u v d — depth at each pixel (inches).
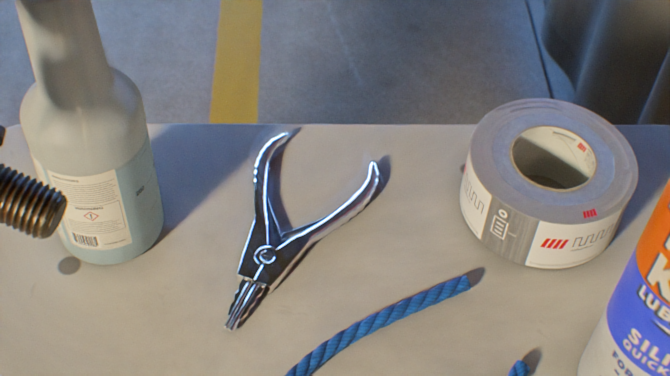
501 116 23.03
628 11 50.55
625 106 53.80
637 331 16.82
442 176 24.15
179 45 70.94
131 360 20.18
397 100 67.72
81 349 20.32
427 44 72.10
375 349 20.59
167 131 24.88
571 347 20.82
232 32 72.20
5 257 21.90
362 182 23.91
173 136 24.76
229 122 65.57
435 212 23.32
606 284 22.02
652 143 25.25
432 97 68.08
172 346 20.46
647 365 16.99
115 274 21.69
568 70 65.42
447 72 69.99
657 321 16.14
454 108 67.38
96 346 20.39
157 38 71.39
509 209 21.12
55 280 21.52
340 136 24.99
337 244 22.53
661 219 15.43
